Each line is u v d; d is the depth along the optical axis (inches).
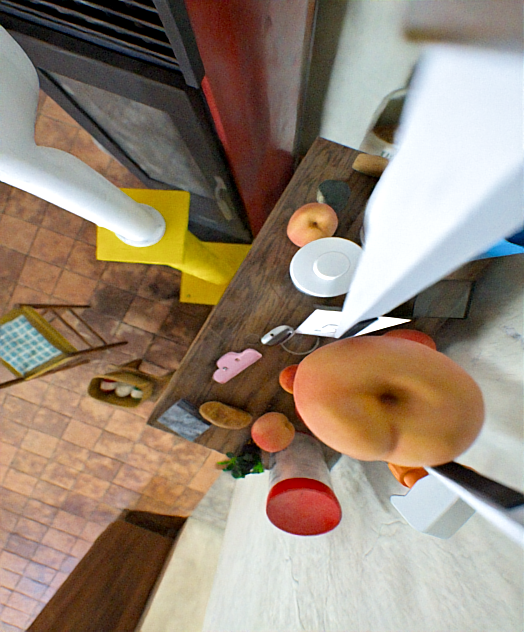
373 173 12.73
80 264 47.07
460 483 2.59
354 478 14.26
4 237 47.38
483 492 2.31
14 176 9.17
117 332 48.94
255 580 17.09
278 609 13.48
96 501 56.76
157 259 18.64
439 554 8.31
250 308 15.16
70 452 54.92
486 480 2.48
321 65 25.28
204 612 40.31
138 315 47.94
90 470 55.38
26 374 37.54
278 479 12.17
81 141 43.13
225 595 19.71
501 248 10.54
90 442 54.03
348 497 13.77
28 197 45.62
